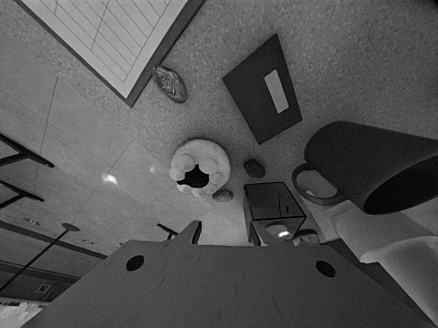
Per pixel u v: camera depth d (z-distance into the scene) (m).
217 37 0.100
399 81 0.113
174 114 0.141
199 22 0.094
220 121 0.146
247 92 0.120
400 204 0.103
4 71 0.630
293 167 0.187
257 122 0.138
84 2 0.082
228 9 0.089
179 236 0.079
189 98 0.131
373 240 0.189
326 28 0.093
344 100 0.127
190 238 0.077
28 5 0.082
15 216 1.804
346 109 0.133
